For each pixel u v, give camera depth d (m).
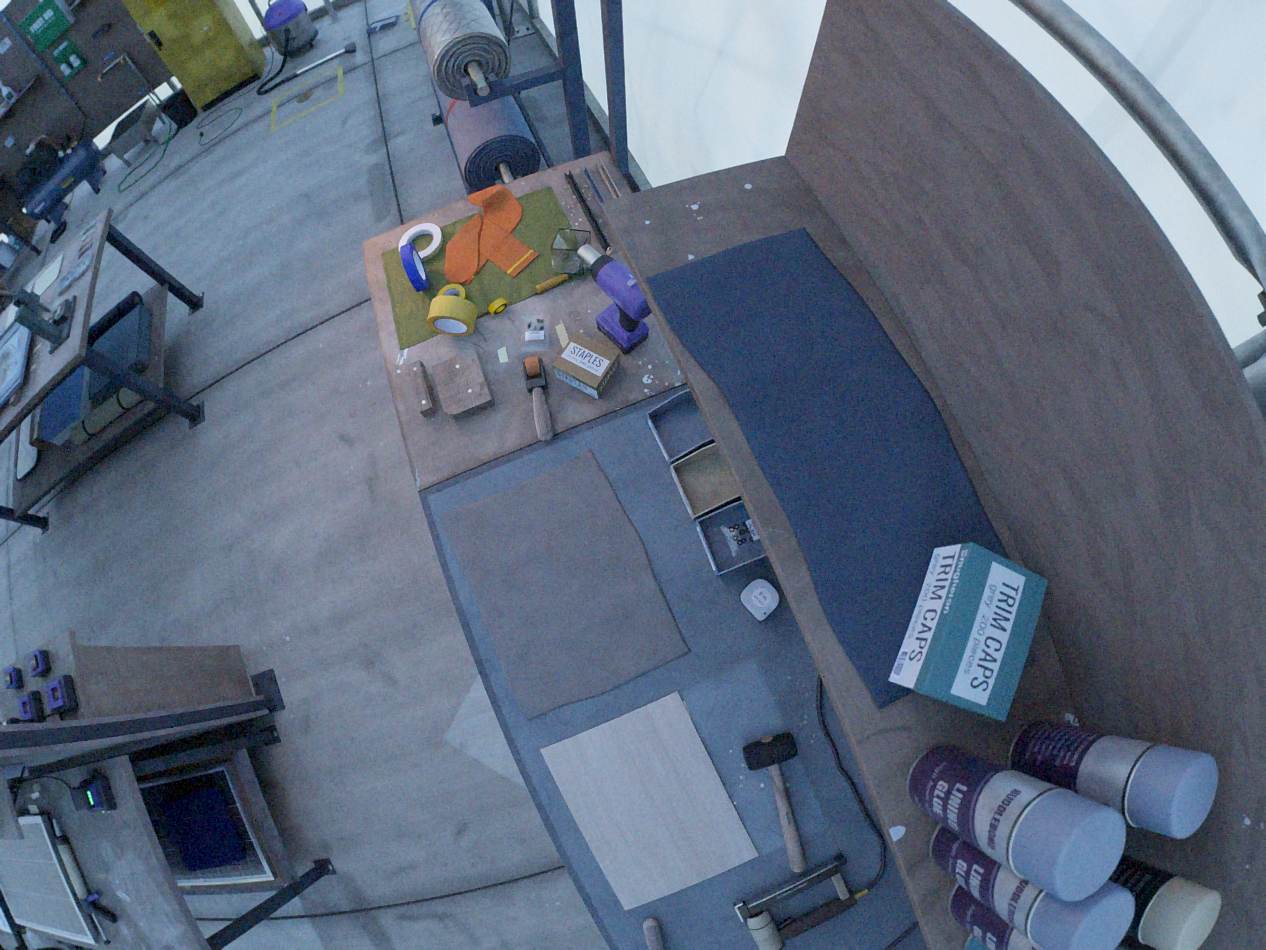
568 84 1.189
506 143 1.432
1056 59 0.430
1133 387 0.258
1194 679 0.242
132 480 2.003
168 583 1.876
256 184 2.487
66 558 1.882
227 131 2.678
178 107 2.562
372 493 1.996
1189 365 0.209
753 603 0.988
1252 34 0.162
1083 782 0.278
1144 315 0.230
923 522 0.436
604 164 1.311
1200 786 0.186
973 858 0.301
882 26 0.312
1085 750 0.295
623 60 0.982
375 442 2.050
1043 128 0.239
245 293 2.267
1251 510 0.184
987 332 0.381
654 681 0.986
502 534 1.057
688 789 0.924
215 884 1.328
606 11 0.848
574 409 1.126
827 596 0.423
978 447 0.447
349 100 2.658
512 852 1.647
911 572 0.428
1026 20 0.432
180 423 2.081
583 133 1.377
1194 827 0.178
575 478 1.086
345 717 1.765
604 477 1.087
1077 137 0.219
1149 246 0.207
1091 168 0.221
